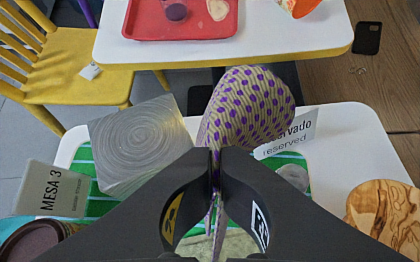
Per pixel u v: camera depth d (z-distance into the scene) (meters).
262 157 0.433
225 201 0.096
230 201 0.092
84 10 1.409
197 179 0.087
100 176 0.294
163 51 0.593
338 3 0.607
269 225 0.069
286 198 0.074
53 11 1.886
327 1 0.615
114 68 0.602
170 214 0.078
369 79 0.842
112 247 0.061
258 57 0.564
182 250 0.376
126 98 0.933
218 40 0.595
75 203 0.403
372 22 0.941
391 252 0.058
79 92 0.958
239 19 0.621
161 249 0.059
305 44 0.561
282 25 0.596
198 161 0.097
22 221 0.744
